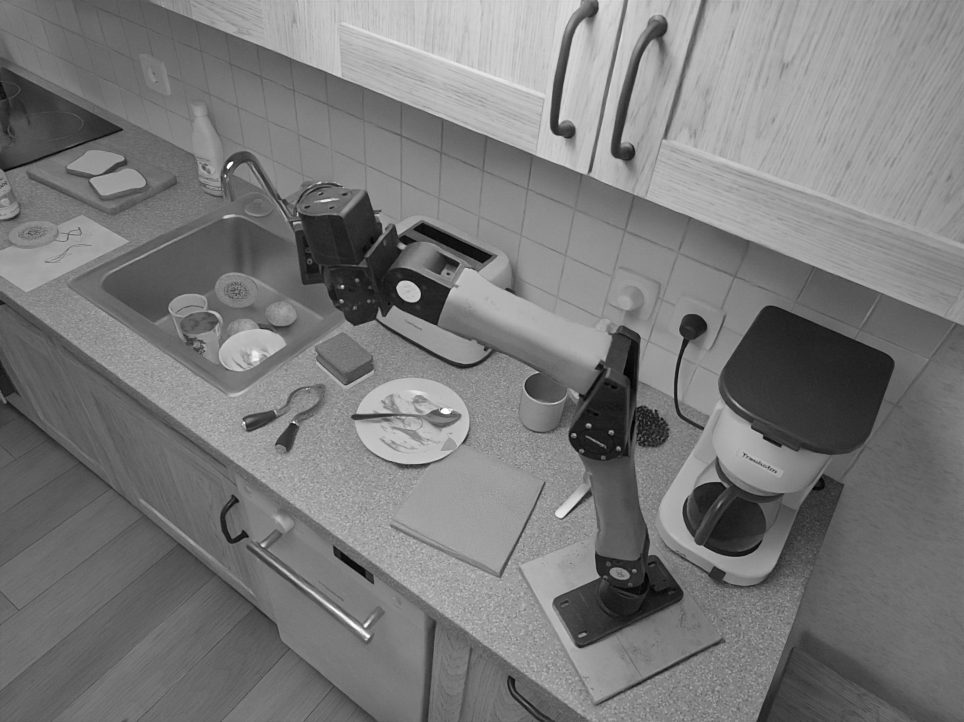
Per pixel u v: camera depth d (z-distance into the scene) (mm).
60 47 1925
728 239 1077
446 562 1025
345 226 664
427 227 1337
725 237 1078
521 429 1228
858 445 824
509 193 1280
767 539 1061
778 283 1069
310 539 1186
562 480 1154
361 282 720
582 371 686
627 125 722
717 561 1025
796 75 612
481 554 1027
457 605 978
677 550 1057
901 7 543
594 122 742
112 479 1884
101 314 1350
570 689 907
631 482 798
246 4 950
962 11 523
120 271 1462
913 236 621
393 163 1414
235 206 1662
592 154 767
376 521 1066
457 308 685
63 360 1529
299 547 1254
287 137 1565
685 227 1109
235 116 1634
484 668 1111
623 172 754
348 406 1232
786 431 827
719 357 1207
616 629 951
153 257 1516
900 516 1179
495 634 952
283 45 952
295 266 1615
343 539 1038
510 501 1103
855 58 579
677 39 646
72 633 1790
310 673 1769
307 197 699
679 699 910
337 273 706
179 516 1713
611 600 946
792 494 1085
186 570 1942
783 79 620
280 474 1113
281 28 936
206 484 1440
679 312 1191
